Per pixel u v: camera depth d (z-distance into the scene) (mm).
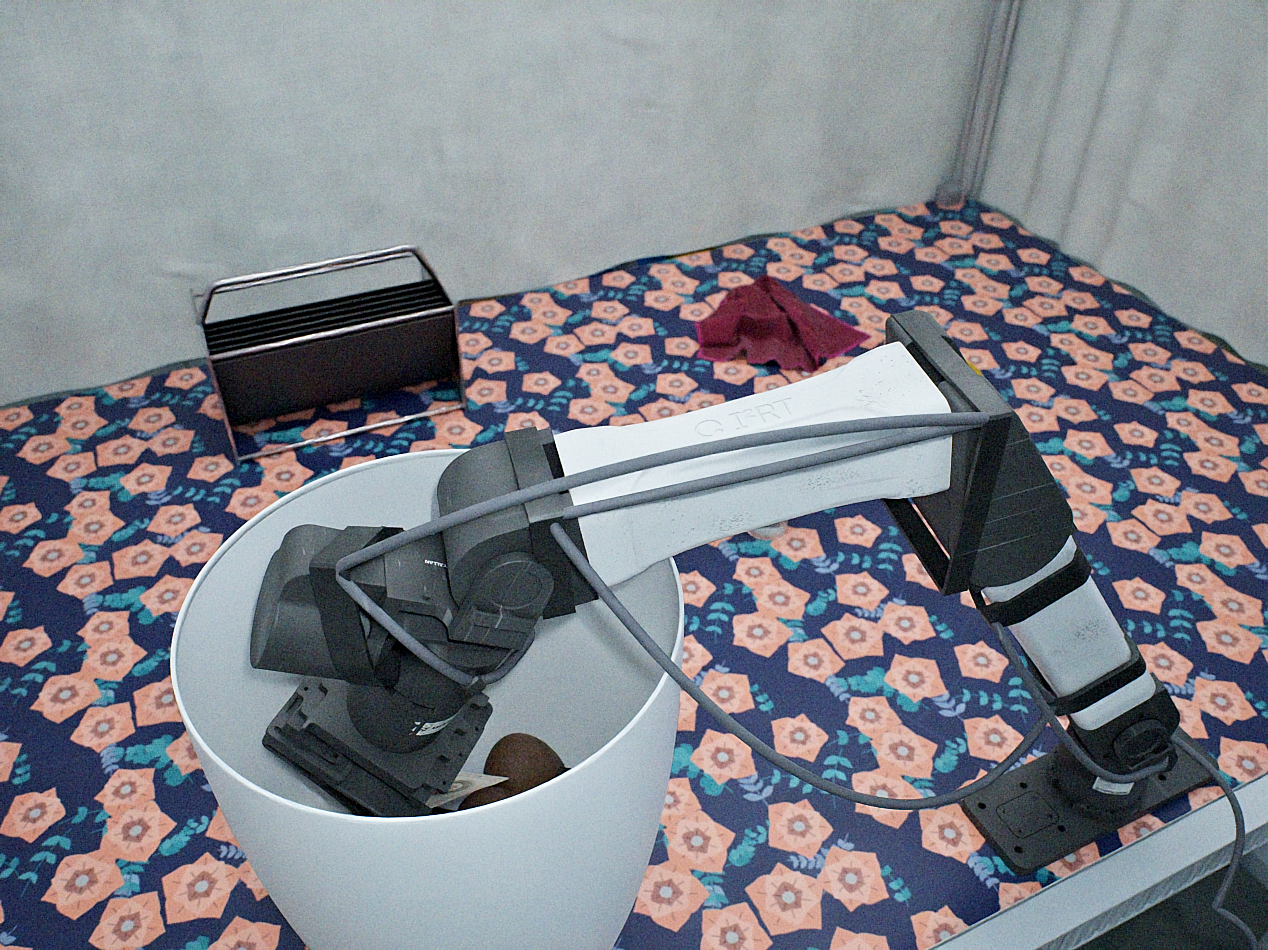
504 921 504
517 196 1316
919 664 910
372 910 485
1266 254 1233
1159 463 1126
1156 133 1310
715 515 509
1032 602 600
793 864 765
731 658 914
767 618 950
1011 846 765
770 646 925
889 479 516
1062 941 749
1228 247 1267
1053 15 1413
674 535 508
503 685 743
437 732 585
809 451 498
